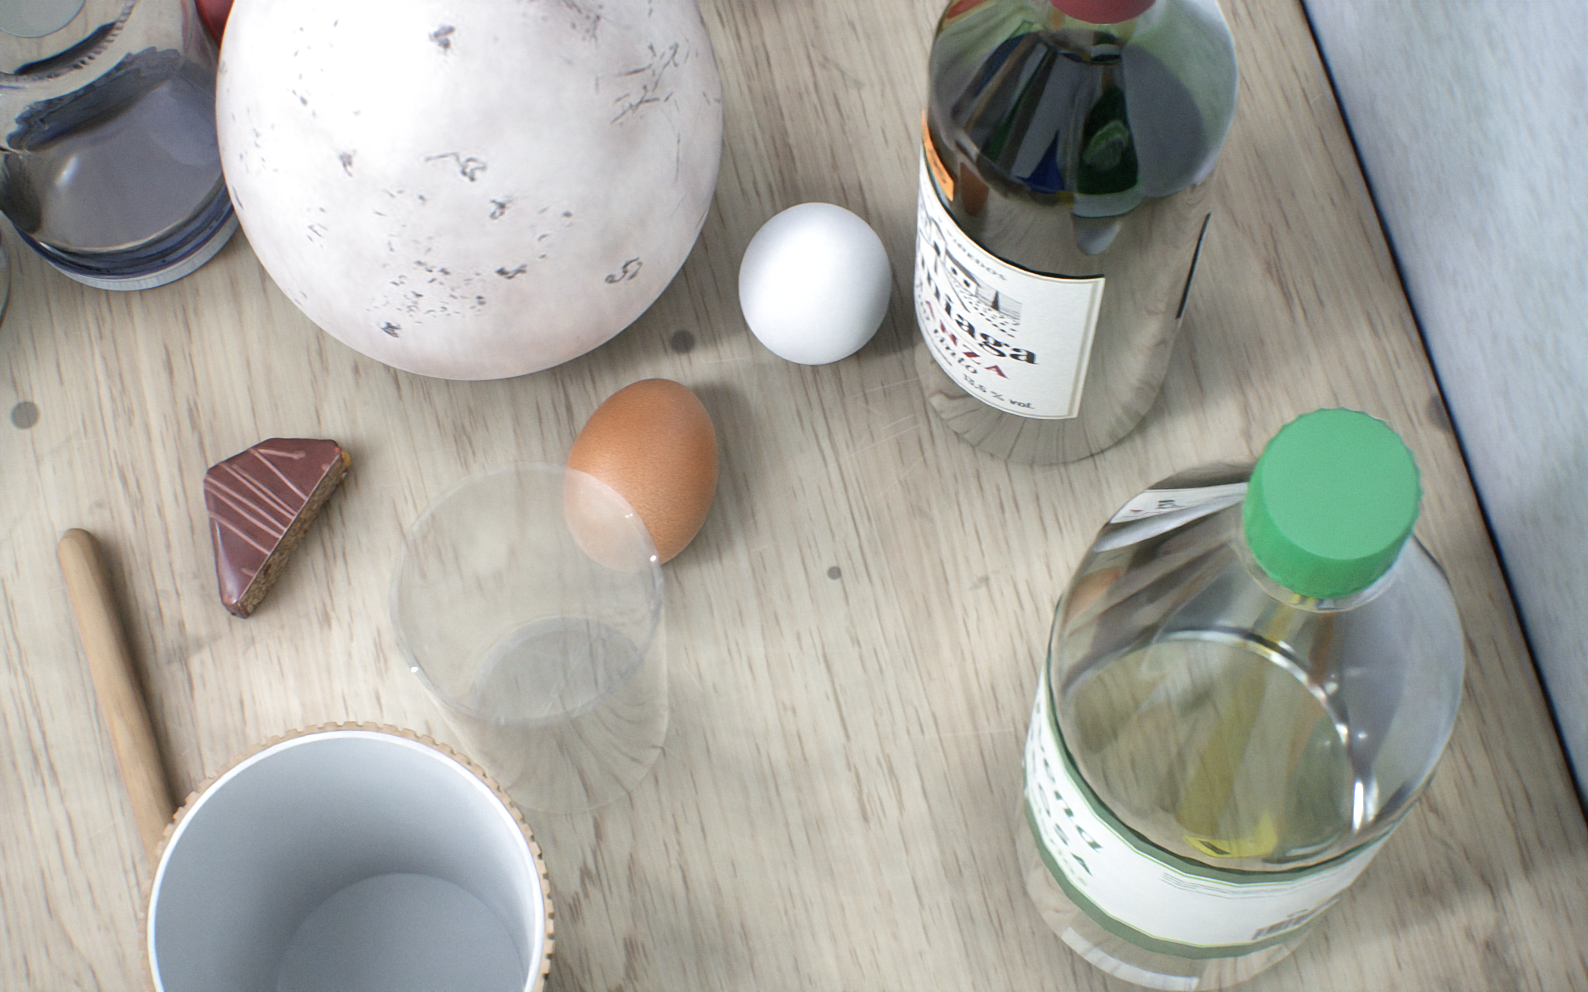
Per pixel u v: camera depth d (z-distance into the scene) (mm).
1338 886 786
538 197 844
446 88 819
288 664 940
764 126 989
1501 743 929
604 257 873
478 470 957
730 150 987
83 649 942
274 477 938
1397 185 958
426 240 848
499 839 836
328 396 965
